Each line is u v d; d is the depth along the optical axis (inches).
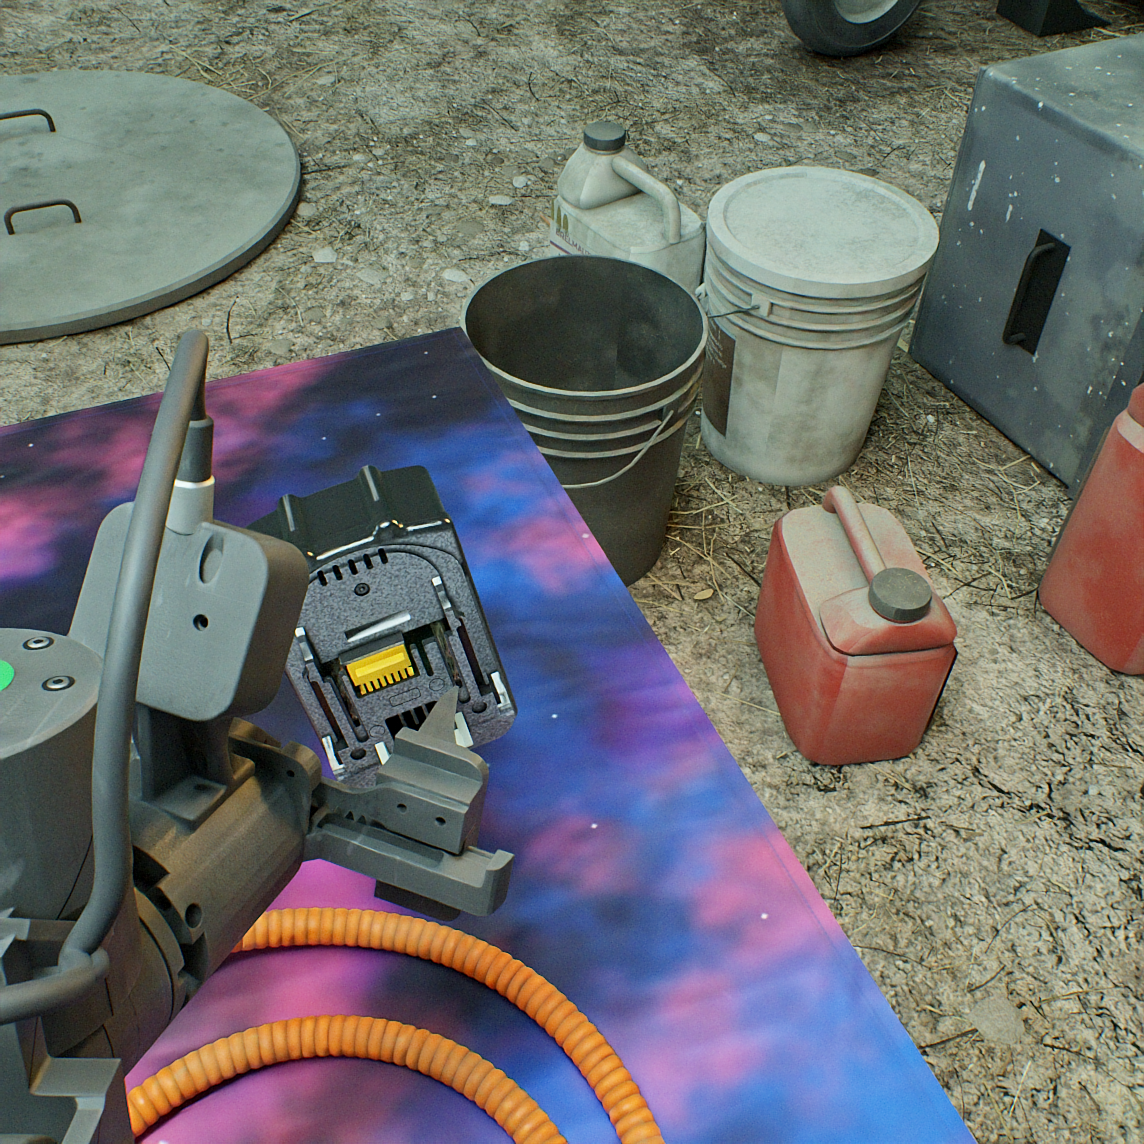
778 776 56.63
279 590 11.37
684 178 97.77
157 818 11.85
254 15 119.54
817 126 104.71
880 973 49.81
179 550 11.25
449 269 86.96
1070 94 64.31
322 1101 18.54
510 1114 17.92
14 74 108.30
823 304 61.29
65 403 75.27
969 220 71.53
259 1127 18.25
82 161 94.24
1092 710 59.85
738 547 67.50
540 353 65.15
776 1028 19.52
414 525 15.91
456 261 88.06
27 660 9.88
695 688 60.27
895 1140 18.33
